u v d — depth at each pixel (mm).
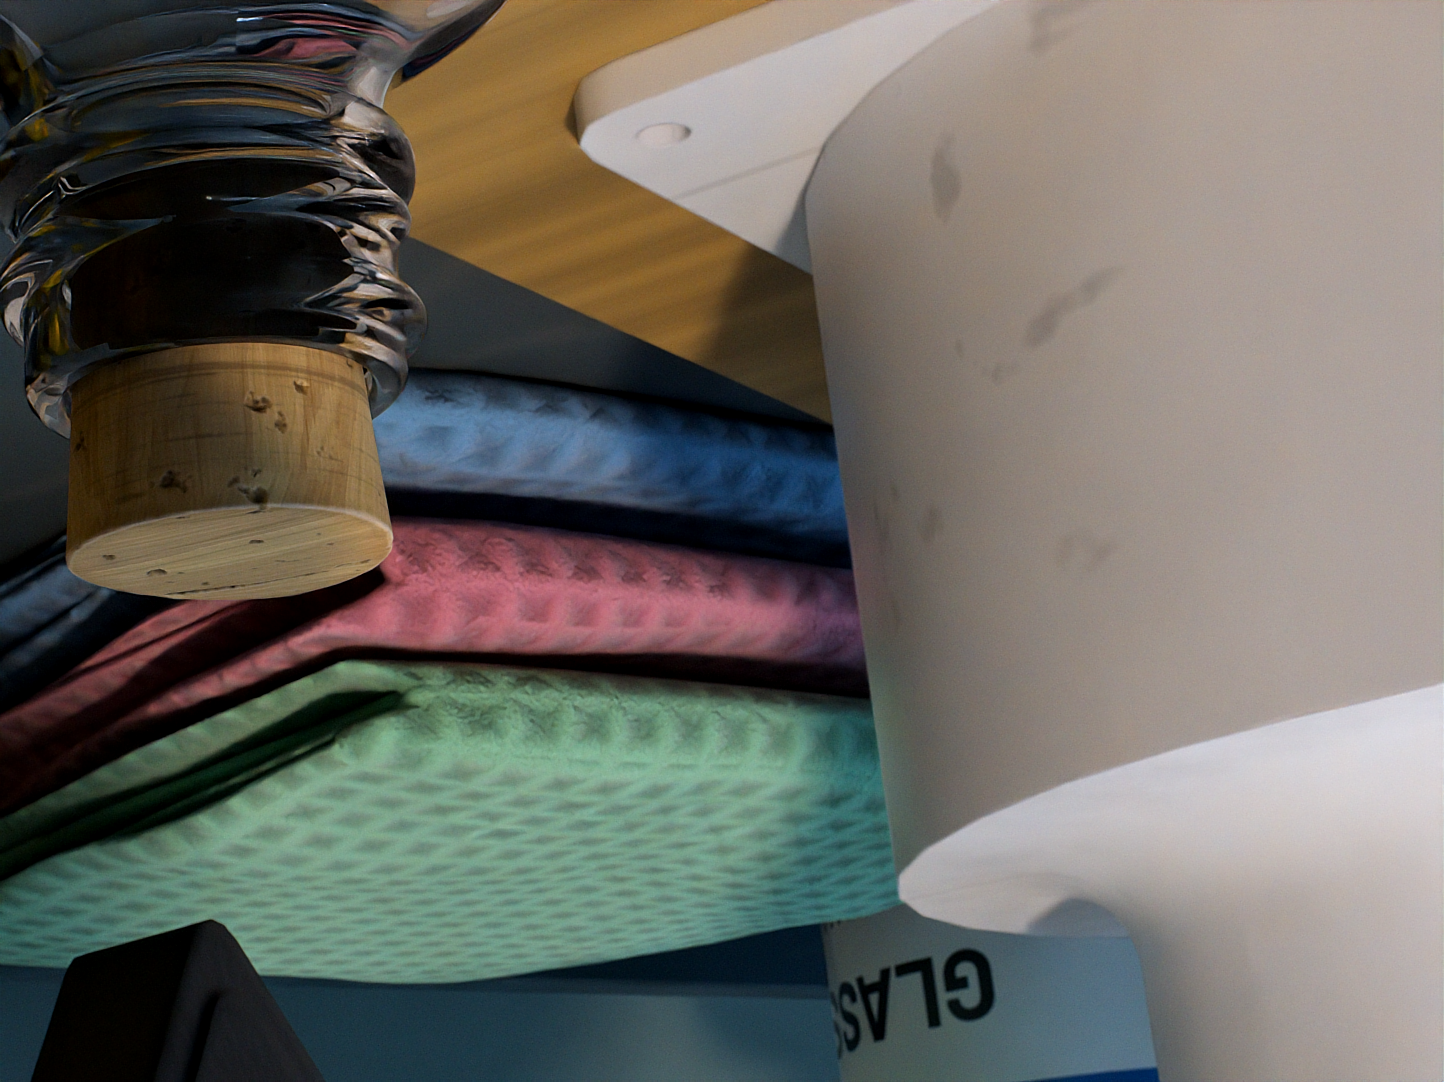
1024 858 294
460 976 555
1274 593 251
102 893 452
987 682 273
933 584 281
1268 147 259
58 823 457
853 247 297
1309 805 268
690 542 463
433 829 427
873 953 585
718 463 436
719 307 357
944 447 280
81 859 437
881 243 291
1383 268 252
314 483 142
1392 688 245
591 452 422
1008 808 270
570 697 407
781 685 461
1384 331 251
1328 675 248
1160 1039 292
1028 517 269
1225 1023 277
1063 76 272
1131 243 265
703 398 440
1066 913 327
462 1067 736
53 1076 85
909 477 286
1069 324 268
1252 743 256
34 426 419
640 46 290
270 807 412
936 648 281
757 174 309
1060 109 271
